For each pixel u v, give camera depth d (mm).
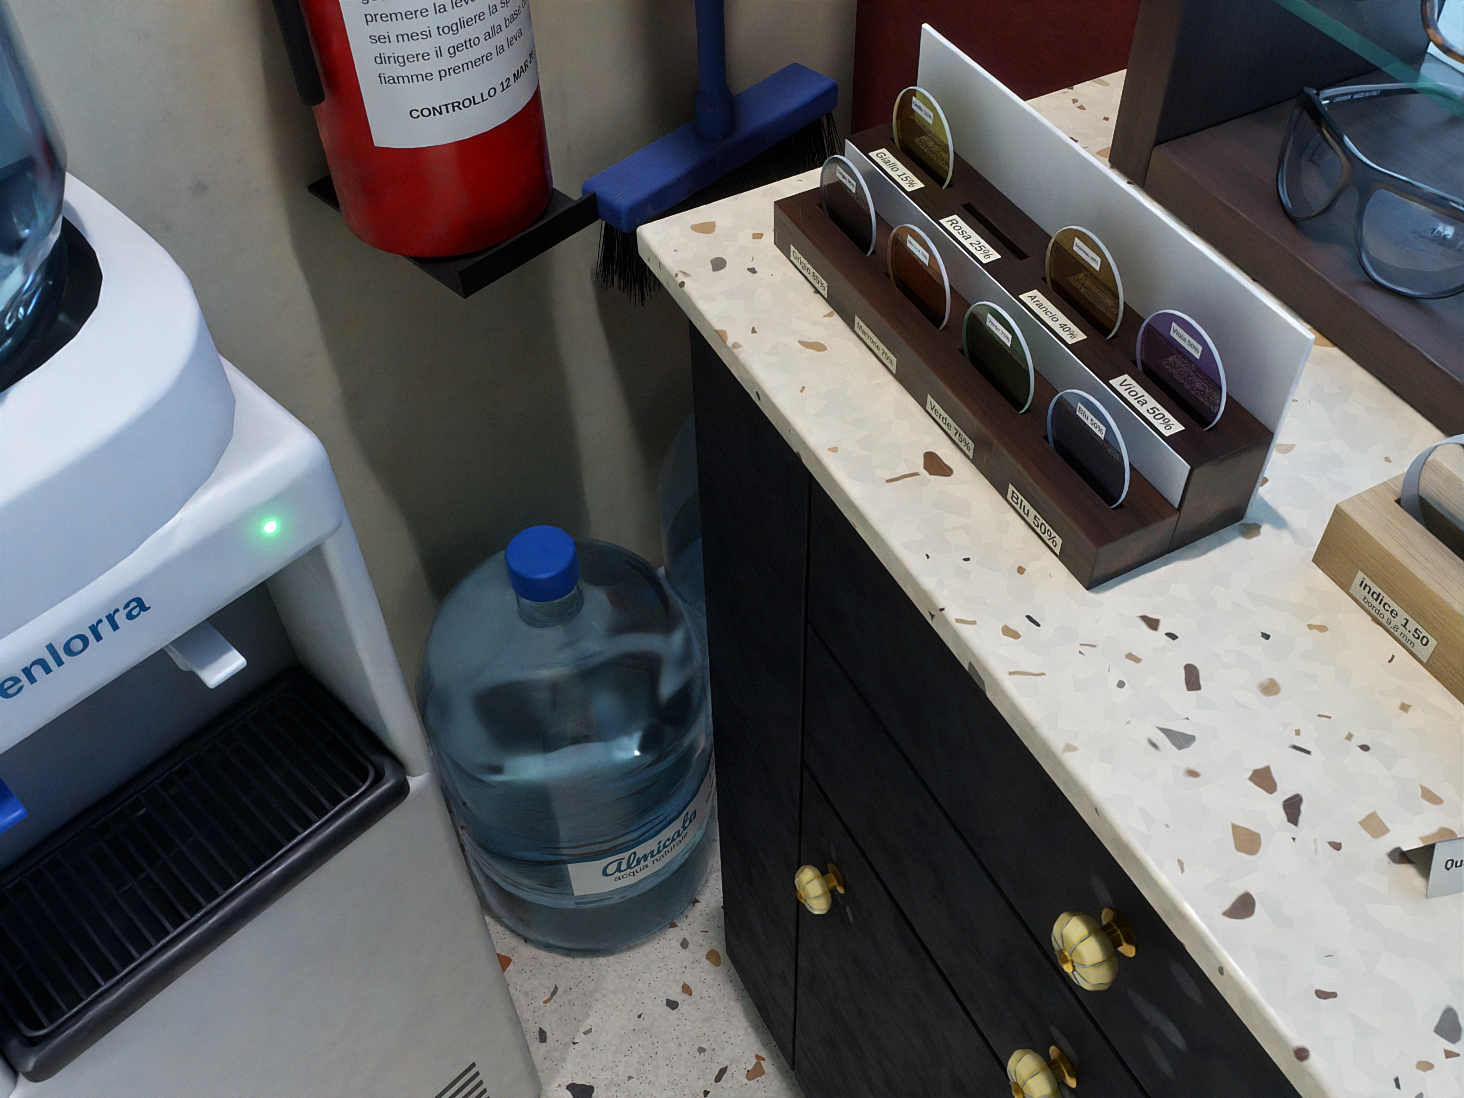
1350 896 466
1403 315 619
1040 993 662
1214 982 463
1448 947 453
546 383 1324
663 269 706
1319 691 521
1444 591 508
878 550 588
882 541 580
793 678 832
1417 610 519
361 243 1073
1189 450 536
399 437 1216
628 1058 1367
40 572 600
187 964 794
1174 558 566
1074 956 546
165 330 626
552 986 1418
